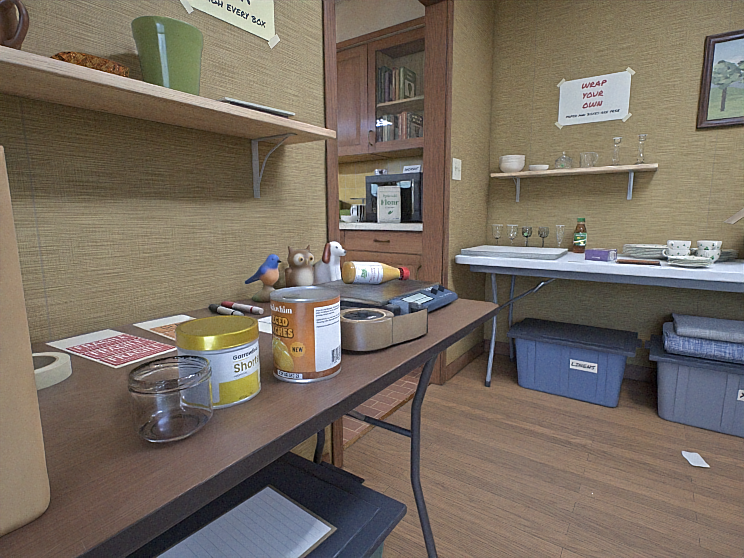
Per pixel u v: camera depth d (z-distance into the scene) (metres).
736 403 1.748
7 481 0.295
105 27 0.817
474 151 2.478
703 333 1.796
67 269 0.796
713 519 1.296
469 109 2.365
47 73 0.598
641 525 1.273
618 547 1.189
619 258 2.090
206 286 1.049
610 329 2.283
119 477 0.362
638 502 1.374
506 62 2.577
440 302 0.986
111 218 0.853
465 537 1.229
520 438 1.768
